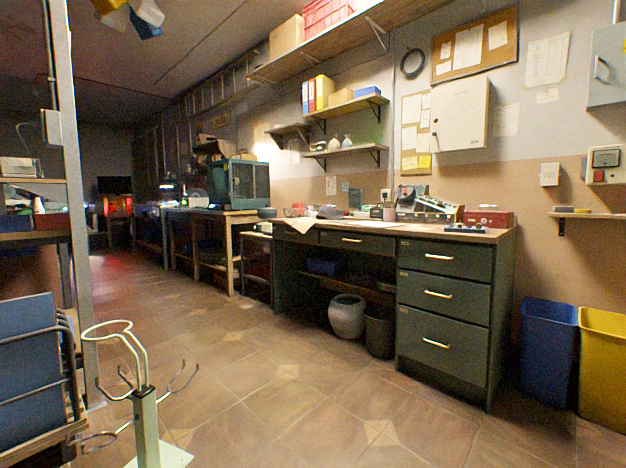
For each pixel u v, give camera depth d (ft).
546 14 4.477
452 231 4.121
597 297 4.318
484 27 5.048
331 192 7.900
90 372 4.022
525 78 4.715
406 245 4.496
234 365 5.075
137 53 10.211
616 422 3.565
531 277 4.873
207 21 8.399
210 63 11.027
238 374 4.815
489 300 3.735
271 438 3.531
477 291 3.824
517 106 4.822
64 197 3.744
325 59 7.581
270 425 3.733
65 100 3.669
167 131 16.257
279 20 8.387
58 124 3.578
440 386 4.461
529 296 4.913
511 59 4.803
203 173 13.117
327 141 7.865
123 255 15.007
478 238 3.713
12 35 9.006
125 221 18.115
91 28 8.686
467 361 3.984
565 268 4.552
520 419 3.791
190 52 10.111
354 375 4.770
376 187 6.883
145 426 2.958
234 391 4.394
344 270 7.641
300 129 8.051
